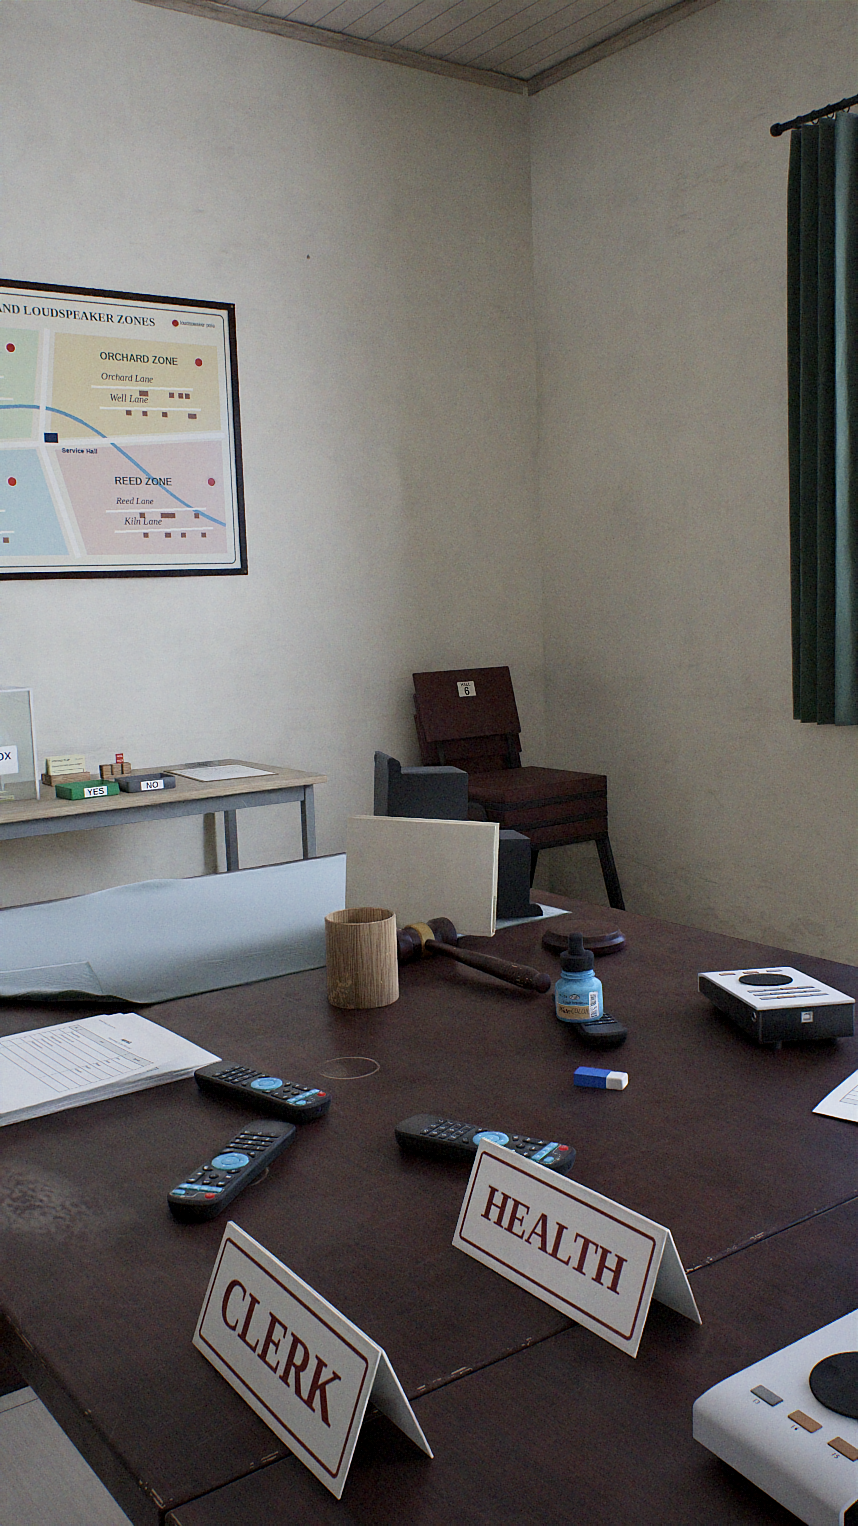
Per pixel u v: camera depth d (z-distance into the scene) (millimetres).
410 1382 804
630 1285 837
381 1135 1177
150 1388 807
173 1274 944
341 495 4366
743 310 4014
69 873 3920
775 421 3958
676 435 4282
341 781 4447
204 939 1887
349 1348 725
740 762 4196
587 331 4567
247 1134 1143
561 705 4863
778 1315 863
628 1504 689
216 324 4055
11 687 3438
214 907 2084
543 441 4805
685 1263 934
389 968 1554
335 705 4411
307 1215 1028
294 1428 743
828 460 3641
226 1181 1049
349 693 4440
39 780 3808
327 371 4301
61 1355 846
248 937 1889
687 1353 824
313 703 4362
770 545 4017
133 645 3984
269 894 2163
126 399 3907
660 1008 1506
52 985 1673
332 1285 921
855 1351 745
